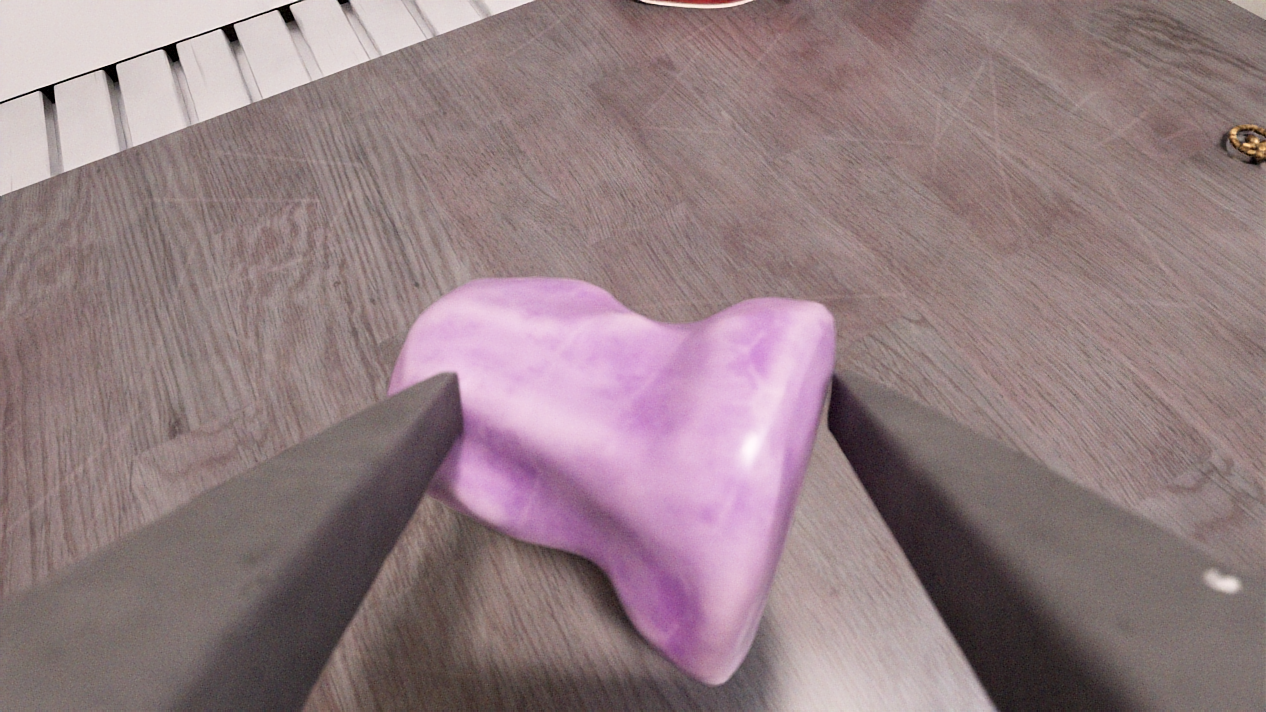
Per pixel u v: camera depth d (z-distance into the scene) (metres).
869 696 0.252
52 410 0.337
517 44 0.477
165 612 0.068
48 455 0.324
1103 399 0.311
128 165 0.431
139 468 0.318
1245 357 0.318
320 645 0.085
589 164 0.410
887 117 0.418
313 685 0.084
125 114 0.482
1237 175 0.378
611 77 0.452
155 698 0.058
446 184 0.407
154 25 0.490
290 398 0.334
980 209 0.375
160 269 0.383
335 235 0.390
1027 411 0.310
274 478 0.098
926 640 0.261
